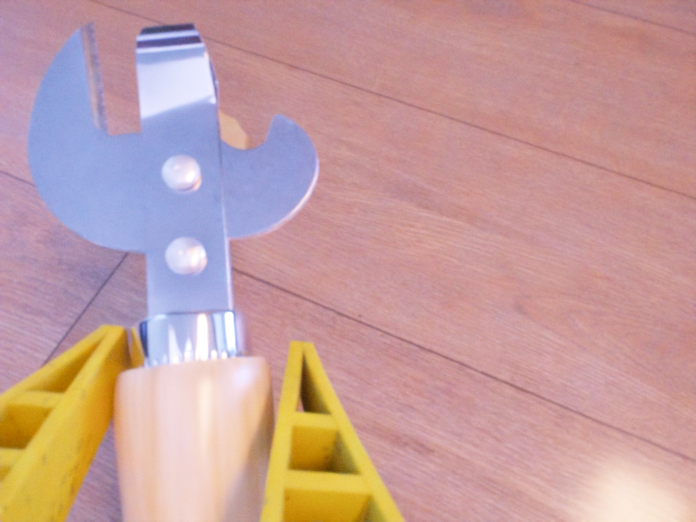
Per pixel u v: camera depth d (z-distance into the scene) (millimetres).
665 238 203
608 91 242
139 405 80
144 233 99
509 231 204
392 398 172
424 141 226
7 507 61
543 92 242
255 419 84
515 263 197
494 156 223
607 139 228
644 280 194
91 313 185
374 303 189
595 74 248
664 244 202
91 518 154
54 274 193
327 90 241
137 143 104
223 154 103
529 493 158
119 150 103
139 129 228
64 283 191
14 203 208
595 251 200
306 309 187
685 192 214
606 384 175
